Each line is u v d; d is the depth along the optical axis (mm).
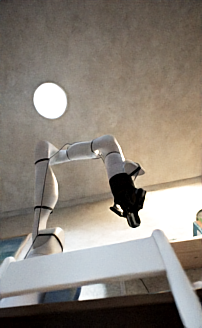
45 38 1471
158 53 1476
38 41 1482
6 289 314
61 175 1994
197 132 1726
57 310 327
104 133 1774
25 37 1475
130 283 990
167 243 300
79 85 1605
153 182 1974
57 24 1428
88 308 317
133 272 273
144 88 1589
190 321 201
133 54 1487
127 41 1452
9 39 1486
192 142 1769
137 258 292
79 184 2031
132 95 1618
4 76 1604
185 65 1501
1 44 1503
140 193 484
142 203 493
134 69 1532
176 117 1678
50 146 782
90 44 1473
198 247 920
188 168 1885
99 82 1587
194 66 1501
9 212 2229
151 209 1628
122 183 522
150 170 1916
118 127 1743
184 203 1594
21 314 336
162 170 1909
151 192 1936
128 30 1422
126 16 1386
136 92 1606
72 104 1675
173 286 240
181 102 1622
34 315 331
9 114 1742
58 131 1789
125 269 281
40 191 686
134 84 1580
